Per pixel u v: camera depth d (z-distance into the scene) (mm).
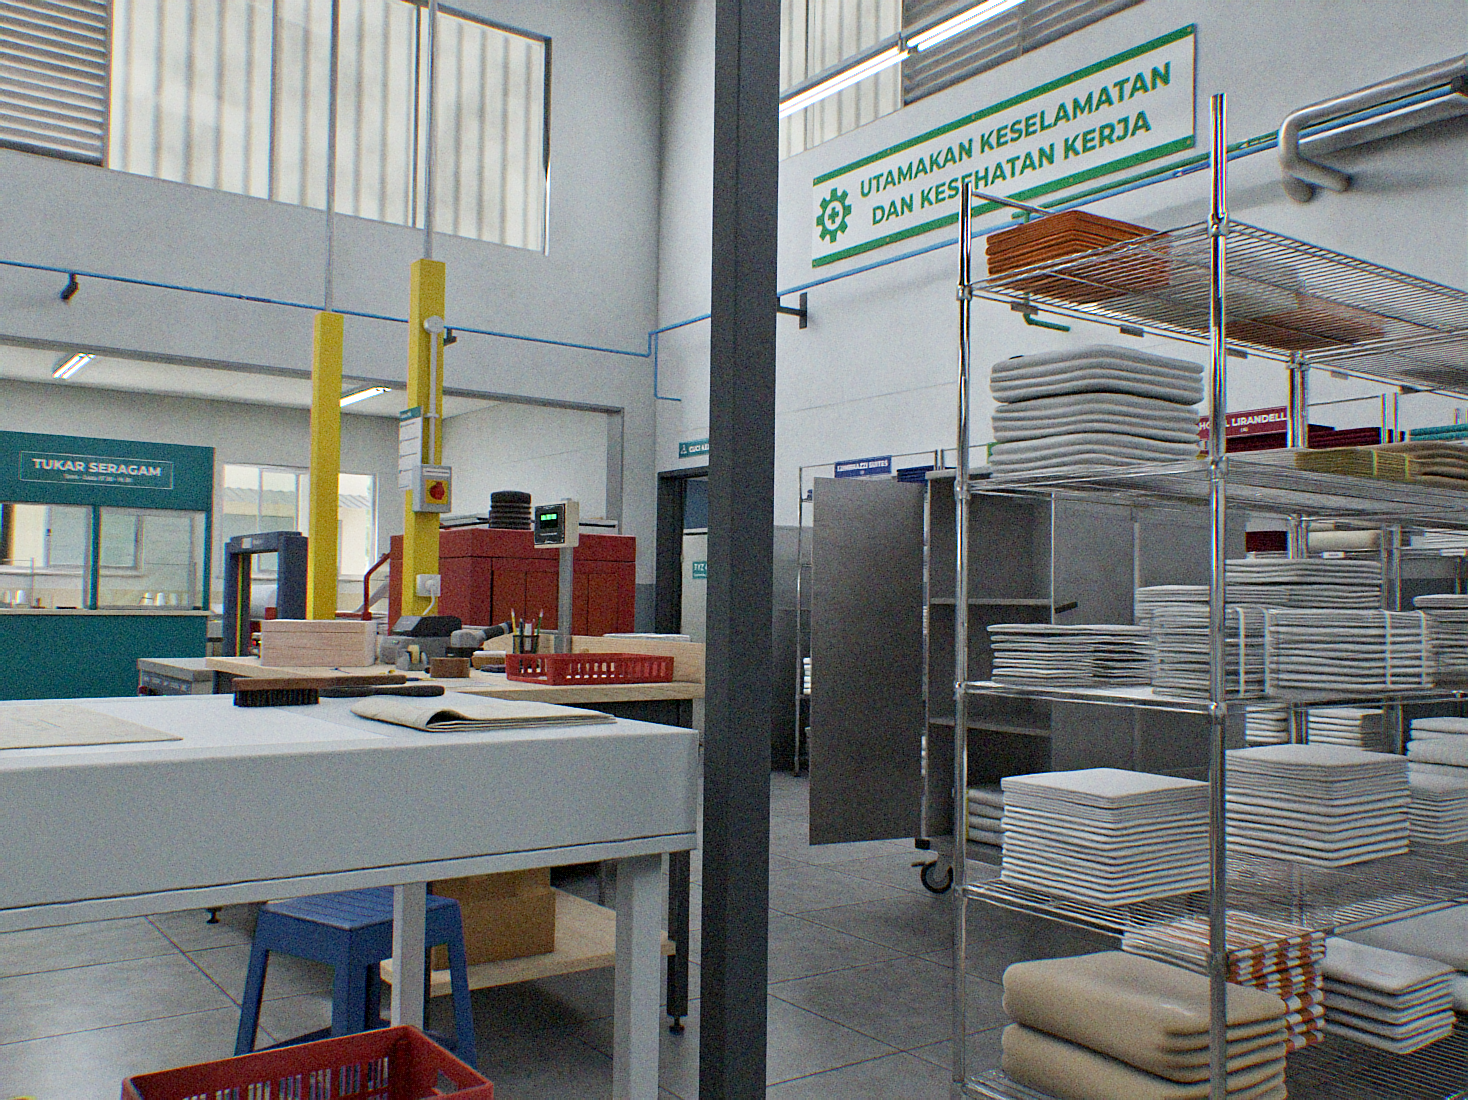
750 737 1444
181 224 8405
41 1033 3107
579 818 1429
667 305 10408
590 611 5122
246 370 8726
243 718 1595
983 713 4946
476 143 9832
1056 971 2549
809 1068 2937
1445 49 5489
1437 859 2917
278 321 8752
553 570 5038
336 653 3755
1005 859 2593
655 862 1520
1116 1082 2324
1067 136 7109
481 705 1713
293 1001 3373
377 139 9379
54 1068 2879
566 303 10039
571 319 10062
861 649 4657
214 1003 3349
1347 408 5778
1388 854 2925
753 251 1461
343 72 9244
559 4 10062
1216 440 2115
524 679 3154
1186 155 6503
